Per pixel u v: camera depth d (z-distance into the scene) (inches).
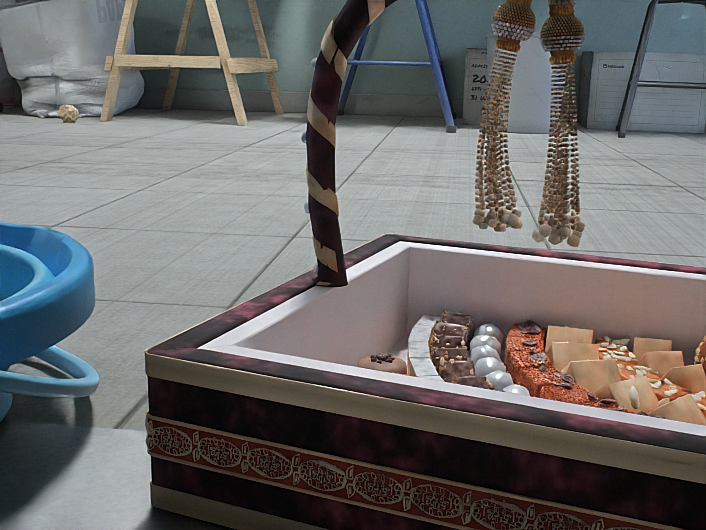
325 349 19.54
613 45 123.60
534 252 23.55
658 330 22.07
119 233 40.20
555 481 12.46
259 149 78.04
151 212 45.72
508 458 12.67
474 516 13.05
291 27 128.16
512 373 20.56
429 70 127.36
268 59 121.55
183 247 37.61
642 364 20.68
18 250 21.21
